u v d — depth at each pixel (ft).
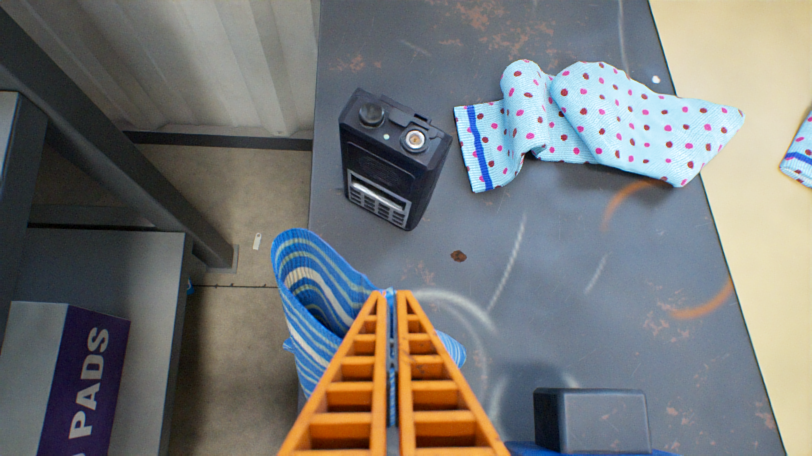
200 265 4.106
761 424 1.321
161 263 3.017
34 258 2.967
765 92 1.559
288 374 3.957
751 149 1.508
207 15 2.905
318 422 0.352
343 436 0.356
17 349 2.232
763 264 1.422
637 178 1.463
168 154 4.309
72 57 3.269
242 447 3.807
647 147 1.413
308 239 0.741
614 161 1.374
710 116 1.409
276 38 3.075
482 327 1.324
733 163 1.492
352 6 1.526
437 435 0.358
